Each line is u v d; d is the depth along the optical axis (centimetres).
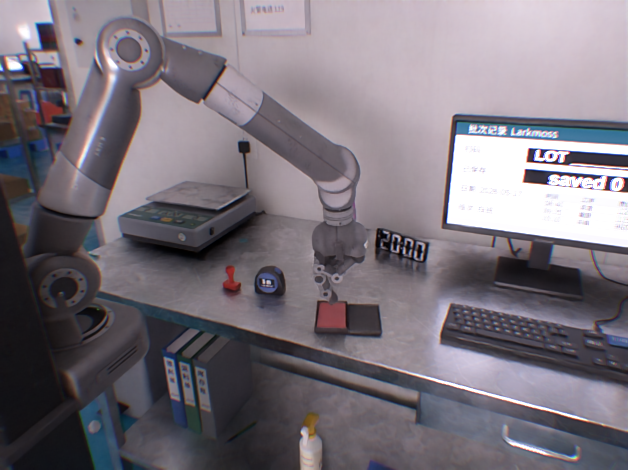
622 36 110.7
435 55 129.2
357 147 148.5
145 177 191.5
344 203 88.0
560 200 110.8
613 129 101.3
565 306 108.1
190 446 154.0
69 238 74.1
